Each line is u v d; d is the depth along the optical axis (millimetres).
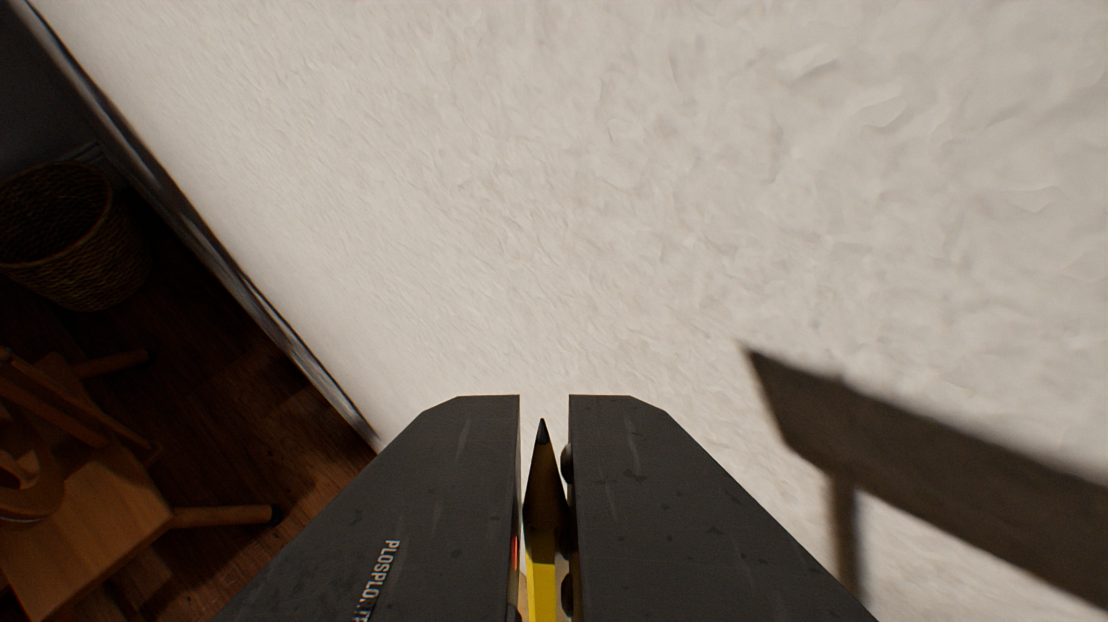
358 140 201
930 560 120
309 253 402
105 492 1004
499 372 257
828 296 95
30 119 1329
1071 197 62
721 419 145
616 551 76
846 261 88
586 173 120
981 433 90
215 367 1304
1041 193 64
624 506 83
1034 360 77
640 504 84
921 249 78
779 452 135
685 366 141
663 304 131
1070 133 59
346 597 70
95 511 990
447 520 81
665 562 75
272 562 74
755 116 83
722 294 114
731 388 133
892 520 121
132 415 1256
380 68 156
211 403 1266
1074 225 64
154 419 1251
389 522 80
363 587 71
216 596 1092
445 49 128
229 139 352
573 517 91
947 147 68
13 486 970
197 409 1260
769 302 106
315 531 79
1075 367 74
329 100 196
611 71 98
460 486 87
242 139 327
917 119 68
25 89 1292
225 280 1266
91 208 1411
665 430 100
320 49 175
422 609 68
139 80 451
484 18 112
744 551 77
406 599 69
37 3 604
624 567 74
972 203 70
